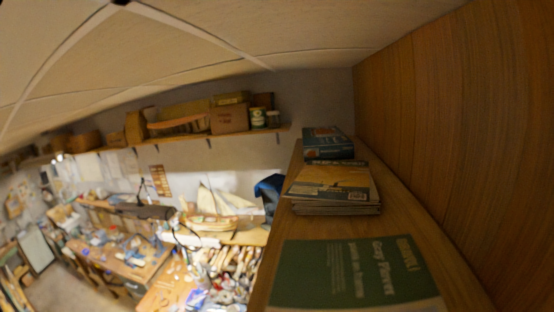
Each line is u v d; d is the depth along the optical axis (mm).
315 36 509
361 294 185
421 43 381
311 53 767
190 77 974
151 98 1475
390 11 302
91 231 1847
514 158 164
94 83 487
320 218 474
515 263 134
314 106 1349
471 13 188
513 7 98
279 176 1434
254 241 1333
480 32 186
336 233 413
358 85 1117
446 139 348
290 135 1431
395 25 380
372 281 199
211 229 1362
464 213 283
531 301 74
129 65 450
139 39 303
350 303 177
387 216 439
